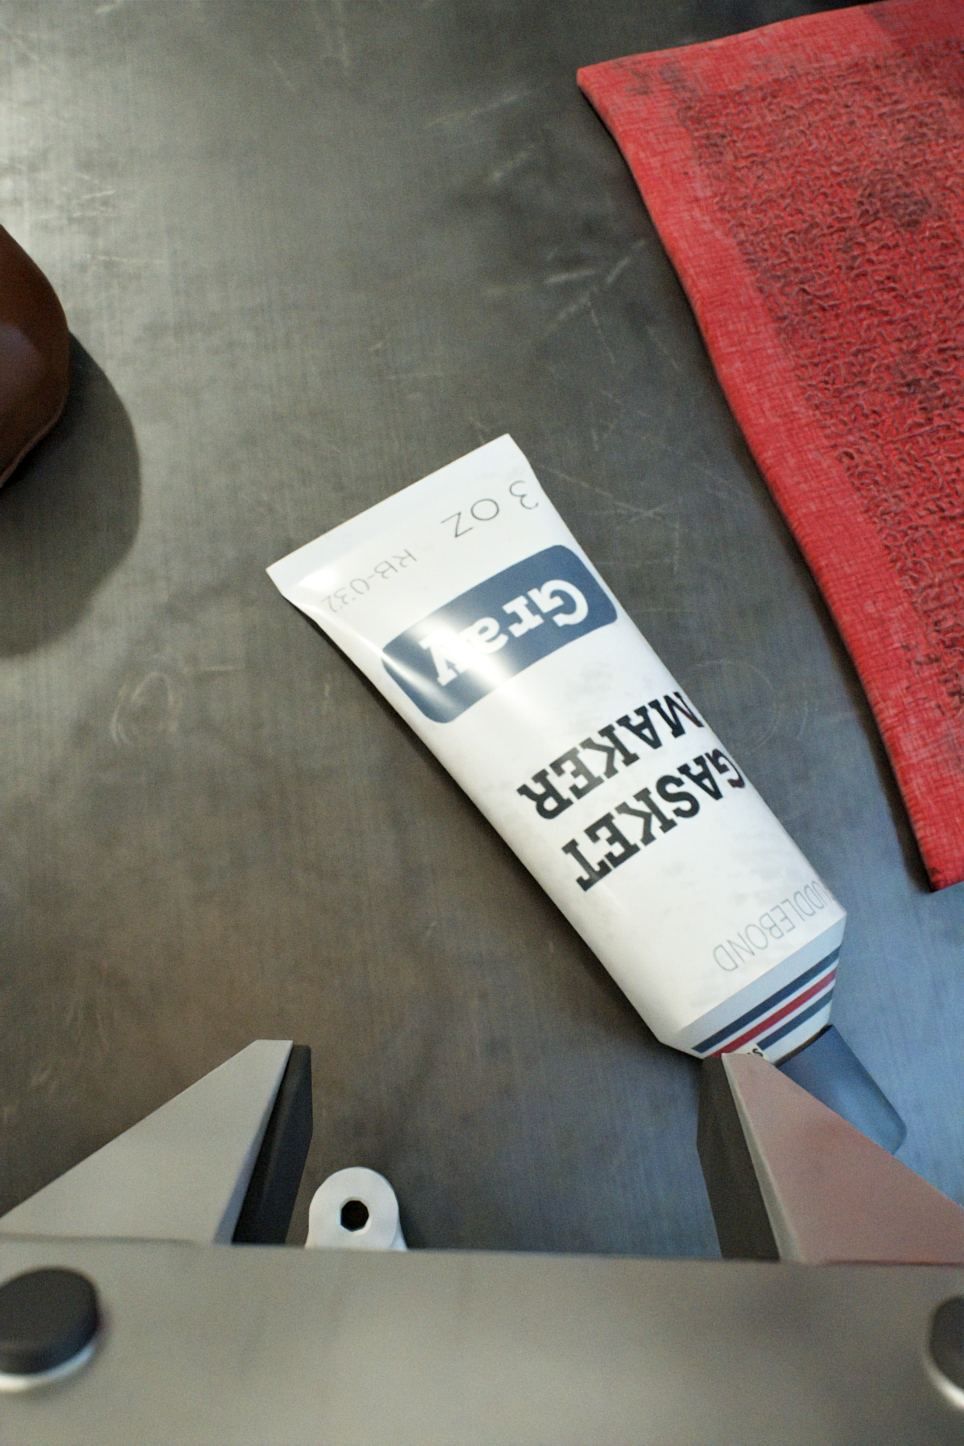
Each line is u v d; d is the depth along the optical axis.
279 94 0.276
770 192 0.272
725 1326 0.064
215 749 0.229
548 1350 0.062
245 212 0.266
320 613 0.233
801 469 0.250
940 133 0.281
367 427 0.252
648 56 0.279
